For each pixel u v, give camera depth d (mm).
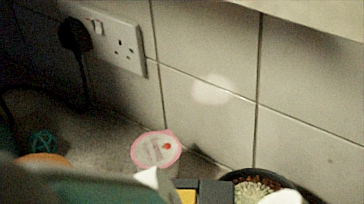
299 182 660
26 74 929
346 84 517
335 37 490
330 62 512
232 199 429
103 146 789
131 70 717
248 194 575
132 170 750
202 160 755
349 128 551
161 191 81
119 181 65
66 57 825
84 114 843
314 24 119
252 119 640
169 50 656
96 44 731
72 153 782
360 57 487
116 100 813
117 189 60
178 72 673
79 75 836
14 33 883
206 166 746
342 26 115
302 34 512
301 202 84
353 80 509
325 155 599
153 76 711
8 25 878
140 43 677
